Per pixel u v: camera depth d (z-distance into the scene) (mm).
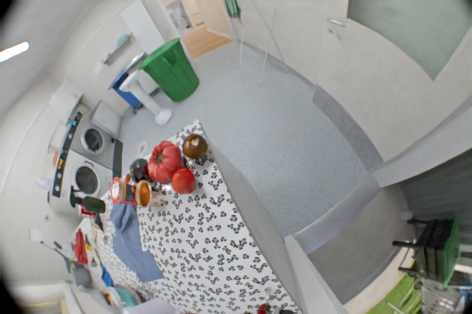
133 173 264
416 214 372
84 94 1162
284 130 1296
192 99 1800
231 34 2246
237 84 1716
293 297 158
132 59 1543
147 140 1706
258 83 1644
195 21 3942
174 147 287
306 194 1018
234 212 251
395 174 579
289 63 1514
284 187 1086
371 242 618
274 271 199
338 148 1097
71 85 709
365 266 514
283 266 302
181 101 1852
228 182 330
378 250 533
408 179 558
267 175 1159
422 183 353
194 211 266
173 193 294
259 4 1001
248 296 160
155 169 259
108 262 211
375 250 552
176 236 247
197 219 258
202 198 275
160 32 1450
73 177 571
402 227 488
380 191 794
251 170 1208
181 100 1863
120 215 272
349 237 740
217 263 209
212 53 2391
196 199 277
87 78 1012
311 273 271
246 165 1236
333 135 1159
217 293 171
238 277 188
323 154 1114
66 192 408
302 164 1128
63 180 408
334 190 964
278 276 195
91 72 1013
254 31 1625
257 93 1569
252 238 222
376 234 631
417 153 311
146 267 209
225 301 158
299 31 938
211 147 363
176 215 269
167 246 238
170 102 1928
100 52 896
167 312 110
